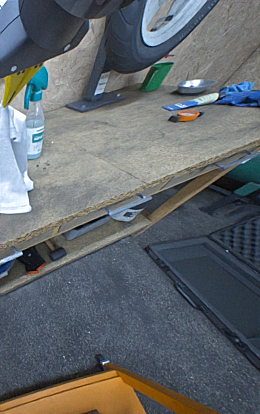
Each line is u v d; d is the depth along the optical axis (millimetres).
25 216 358
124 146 497
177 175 416
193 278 959
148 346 798
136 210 932
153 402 697
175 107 614
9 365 805
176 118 542
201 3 494
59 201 376
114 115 656
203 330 820
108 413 560
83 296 958
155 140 496
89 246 942
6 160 334
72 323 881
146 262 1048
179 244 1052
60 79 715
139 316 873
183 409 385
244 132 463
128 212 959
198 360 760
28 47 132
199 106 602
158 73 726
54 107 800
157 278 982
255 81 1101
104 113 684
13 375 782
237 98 561
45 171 463
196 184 761
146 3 435
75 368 774
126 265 1048
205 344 790
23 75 183
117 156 467
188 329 826
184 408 382
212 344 788
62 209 358
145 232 1186
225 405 683
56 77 703
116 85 852
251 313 843
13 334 880
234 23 875
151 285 961
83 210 353
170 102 661
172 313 870
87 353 801
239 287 915
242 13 853
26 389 750
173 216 1249
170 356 773
